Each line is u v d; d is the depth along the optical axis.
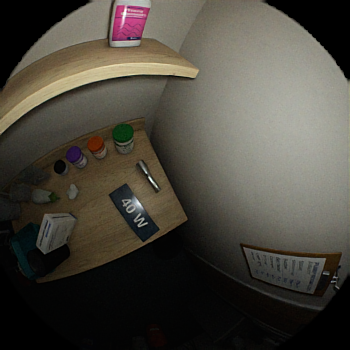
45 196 0.263
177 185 0.667
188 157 0.458
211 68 0.192
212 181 0.389
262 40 0.062
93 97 0.254
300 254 0.117
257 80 0.131
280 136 0.150
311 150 0.102
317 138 0.084
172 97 0.373
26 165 0.210
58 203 0.324
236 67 0.146
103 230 0.387
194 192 0.528
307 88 0.061
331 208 0.074
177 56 0.133
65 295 0.462
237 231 0.358
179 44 0.194
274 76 0.099
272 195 0.207
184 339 0.628
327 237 0.074
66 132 0.295
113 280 0.891
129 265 1.040
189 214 0.687
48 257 0.149
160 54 0.116
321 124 0.068
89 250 0.333
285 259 0.154
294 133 0.122
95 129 0.400
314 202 0.112
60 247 0.239
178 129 0.435
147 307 0.882
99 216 0.397
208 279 1.034
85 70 0.061
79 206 0.369
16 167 0.156
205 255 0.748
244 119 0.203
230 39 0.104
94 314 0.521
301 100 0.083
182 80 0.289
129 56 0.090
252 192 0.259
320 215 0.099
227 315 0.612
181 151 0.484
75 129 0.319
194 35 0.148
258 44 0.075
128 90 0.314
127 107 0.396
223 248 0.484
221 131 0.273
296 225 0.156
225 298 0.823
